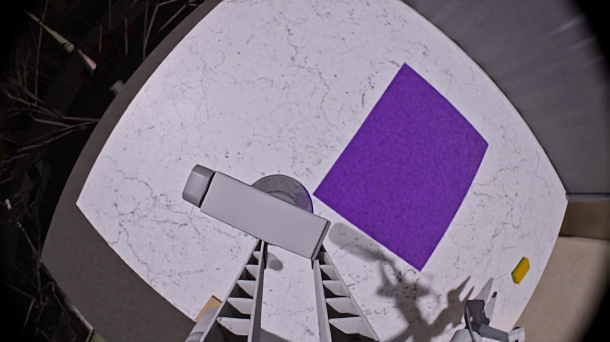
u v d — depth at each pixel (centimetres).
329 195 65.9
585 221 72.0
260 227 13.1
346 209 66.0
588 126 44.4
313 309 64.2
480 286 68.3
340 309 11.1
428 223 67.5
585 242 75.3
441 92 70.8
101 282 132.7
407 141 68.4
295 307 63.9
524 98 66.0
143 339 132.4
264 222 13.2
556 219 73.4
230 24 67.3
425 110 69.5
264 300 63.4
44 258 127.0
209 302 60.7
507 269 69.6
